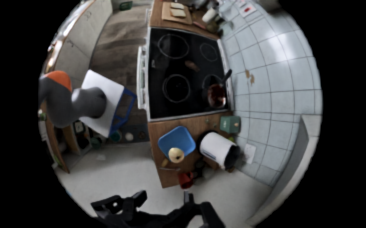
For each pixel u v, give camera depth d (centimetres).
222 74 56.7
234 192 28.6
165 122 43.3
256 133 39.3
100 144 75.7
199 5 43.9
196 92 49.4
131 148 101.4
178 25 45.1
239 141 52.1
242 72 46.8
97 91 40.5
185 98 47.2
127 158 76.5
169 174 43.6
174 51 45.0
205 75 51.6
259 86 36.6
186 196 7.8
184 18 44.7
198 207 5.1
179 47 46.0
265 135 32.8
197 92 49.6
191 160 48.3
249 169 38.4
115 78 107.8
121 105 112.2
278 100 25.5
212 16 43.8
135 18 108.6
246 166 41.7
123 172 52.7
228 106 58.2
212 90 52.7
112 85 49.4
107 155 72.8
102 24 69.1
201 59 50.8
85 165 38.6
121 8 83.1
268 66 28.1
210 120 52.2
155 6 38.5
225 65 55.5
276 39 16.1
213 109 53.5
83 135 73.3
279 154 20.4
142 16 113.1
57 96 8.0
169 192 38.7
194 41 49.4
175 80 45.4
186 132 46.5
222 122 52.8
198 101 49.8
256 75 37.3
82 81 68.2
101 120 46.4
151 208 23.5
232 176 44.0
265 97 33.6
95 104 36.9
